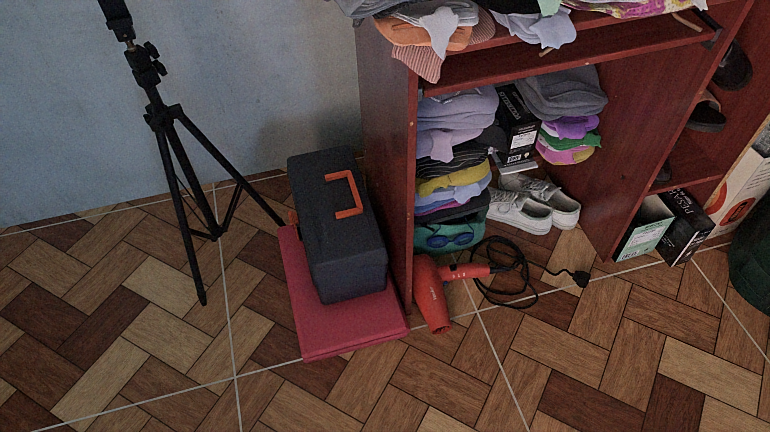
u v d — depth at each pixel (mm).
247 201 1533
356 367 1227
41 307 1337
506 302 1321
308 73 1380
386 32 680
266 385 1205
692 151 1251
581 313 1299
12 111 1237
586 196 1389
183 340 1275
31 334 1292
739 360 1220
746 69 1048
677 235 1313
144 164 1458
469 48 721
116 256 1426
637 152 1146
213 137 1453
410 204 966
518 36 724
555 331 1271
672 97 1007
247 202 1531
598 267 1377
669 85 1008
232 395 1193
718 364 1215
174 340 1276
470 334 1271
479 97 976
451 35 692
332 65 1381
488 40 721
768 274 1221
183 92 1322
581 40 851
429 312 1248
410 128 819
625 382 1194
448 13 664
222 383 1210
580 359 1228
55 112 1268
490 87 1009
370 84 1038
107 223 1494
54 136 1316
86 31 1144
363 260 1147
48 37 1132
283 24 1257
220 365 1236
